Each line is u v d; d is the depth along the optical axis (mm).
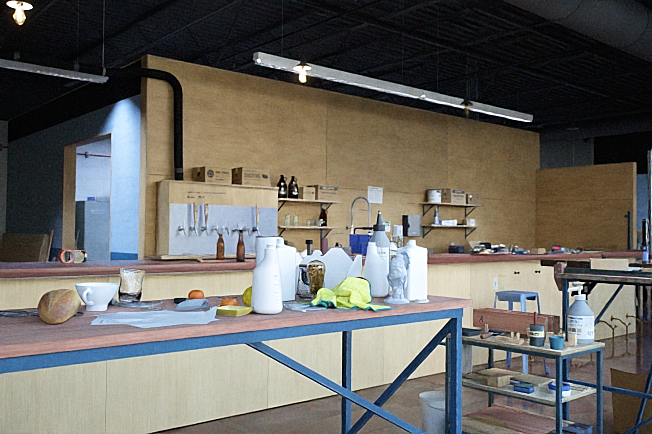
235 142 7290
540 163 16860
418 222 9125
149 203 6602
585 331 3527
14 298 3604
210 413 4407
